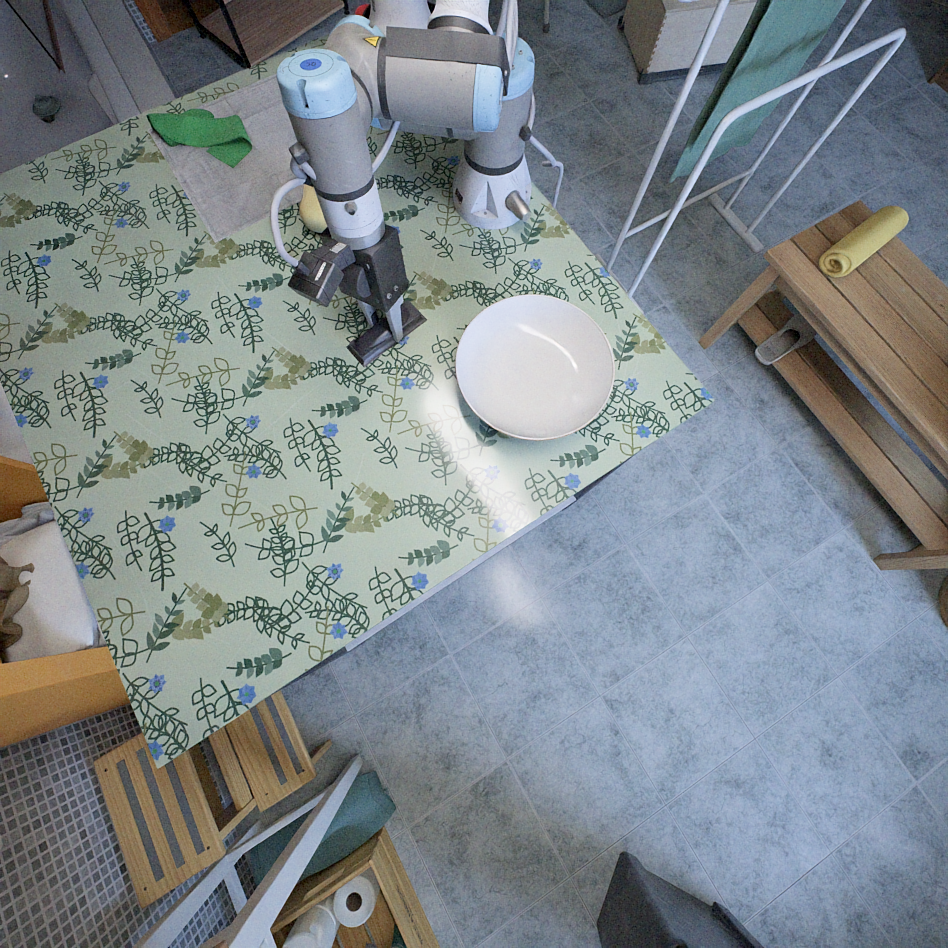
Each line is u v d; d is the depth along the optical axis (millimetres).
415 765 1325
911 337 1192
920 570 1485
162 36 2075
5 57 1801
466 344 625
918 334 1198
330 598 573
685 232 1830
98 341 665
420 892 1244
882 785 1322
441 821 1289
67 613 725
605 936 1154
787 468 1573
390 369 657
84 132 1817
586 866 1263
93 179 742
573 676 1392
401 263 548
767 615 1444
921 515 1391
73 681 666
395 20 502
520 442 629
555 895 1245
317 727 1349
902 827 1294
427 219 727
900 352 1180
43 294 685
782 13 1053
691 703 1375
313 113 373
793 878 1260
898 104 2023
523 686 1383
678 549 1496
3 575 708
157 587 574
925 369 1167
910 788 1320
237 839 1194
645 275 1775
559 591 1458
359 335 671
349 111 384
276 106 786
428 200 737
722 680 1392
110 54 1462
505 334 656
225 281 694
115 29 1513
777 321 1566
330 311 681
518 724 1355
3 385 645
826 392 1497
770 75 1210
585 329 636
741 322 1572
